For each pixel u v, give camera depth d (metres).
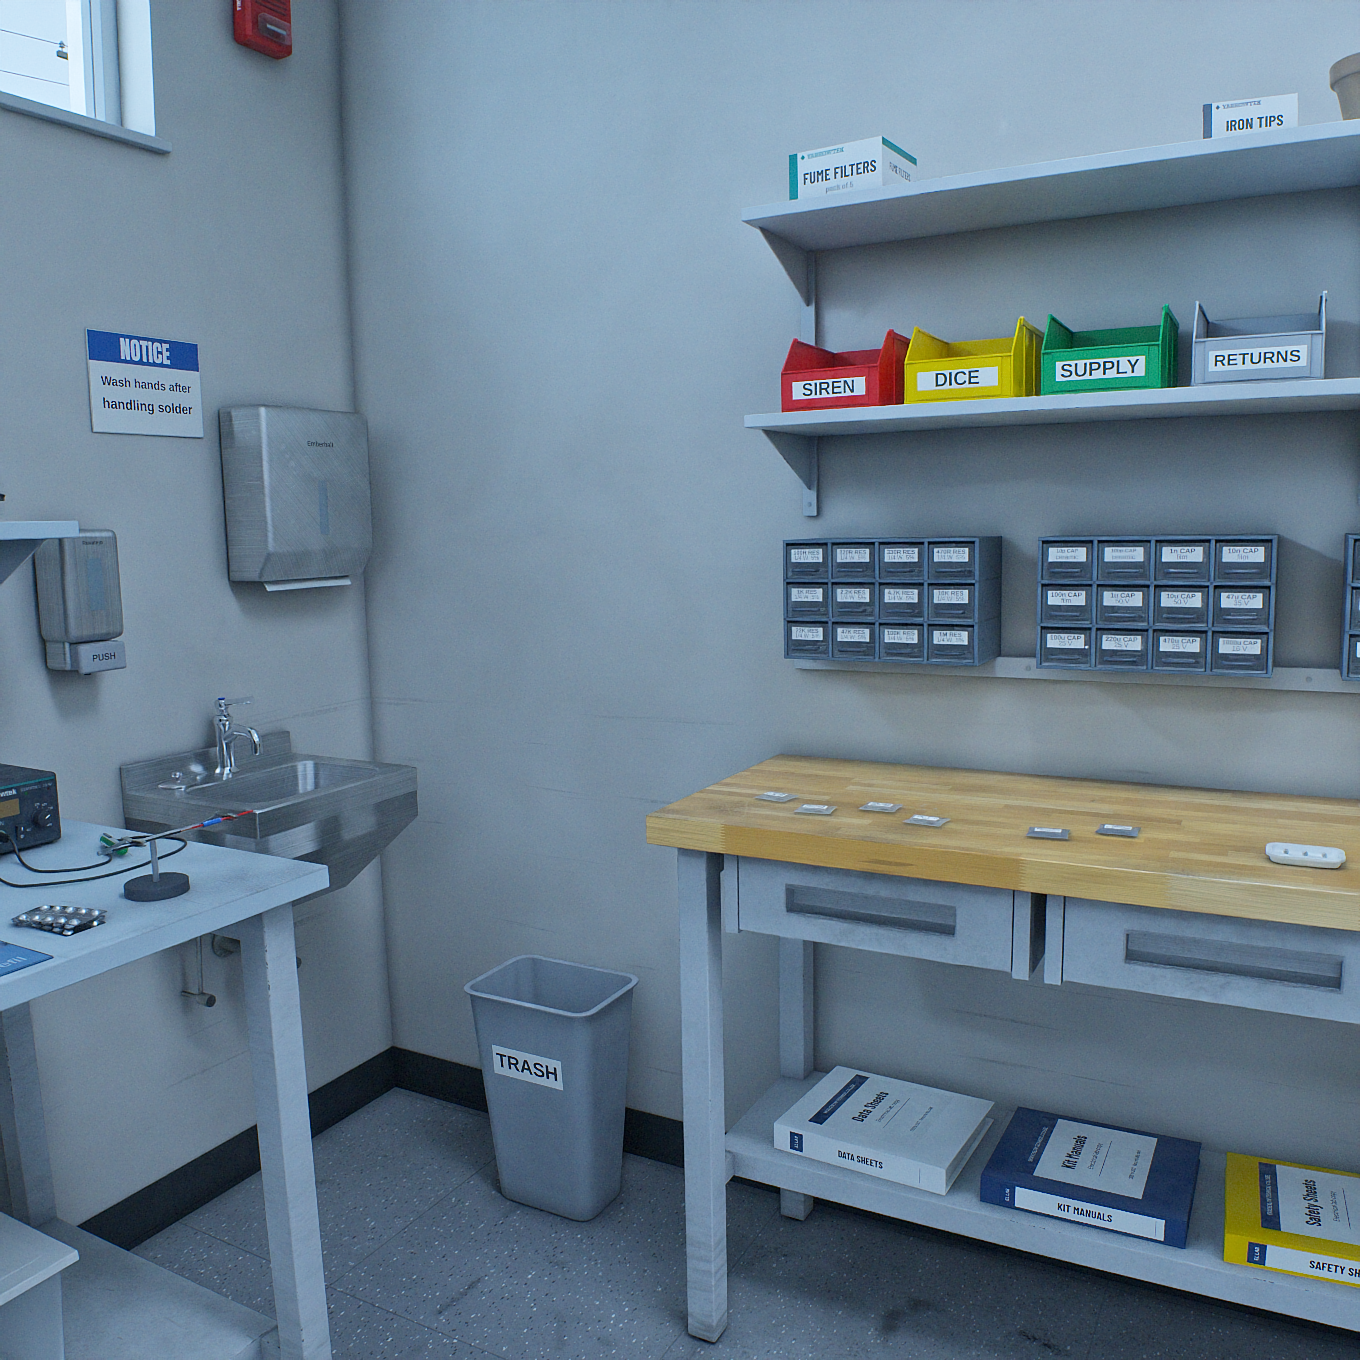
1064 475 1.852
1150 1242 1.607
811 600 1.919
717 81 2.048
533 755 2.437
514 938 2.527
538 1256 2.092
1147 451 1.787
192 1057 2.238
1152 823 1.604
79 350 1.963
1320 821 1.586
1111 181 1.589
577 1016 2.086
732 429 2.123
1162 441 1.775
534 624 2.393
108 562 1.931
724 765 2.221
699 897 1.745
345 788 2.084
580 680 2.355
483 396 2.382
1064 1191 1.668
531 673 2.412
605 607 2.304
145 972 2.137
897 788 1.857
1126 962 1.452
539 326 2.295
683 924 1.765
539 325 2.295
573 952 2.454
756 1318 1.910
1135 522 1.809
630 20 2.114
